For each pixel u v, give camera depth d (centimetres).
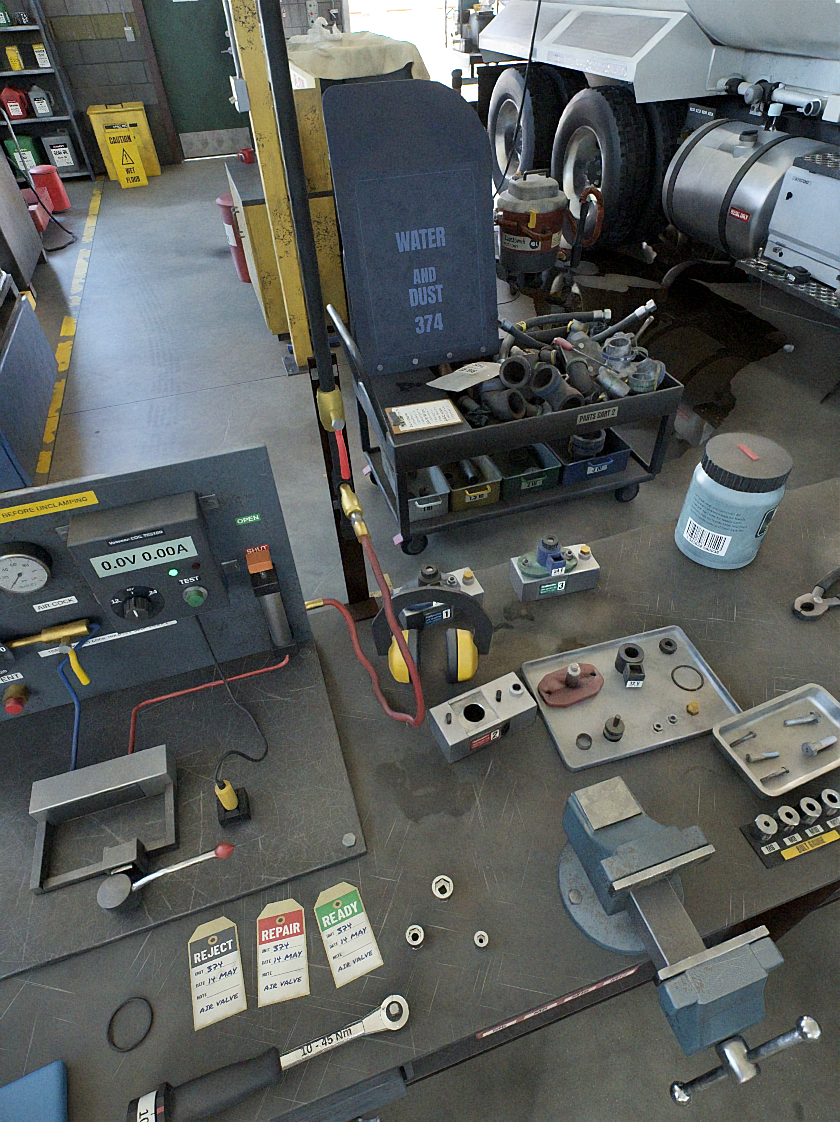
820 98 331.4
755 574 121.8
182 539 82.1
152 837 87.2
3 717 101.0
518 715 95.1
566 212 429.4
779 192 331.5
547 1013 127.3
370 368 237.0
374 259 220.1
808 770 91.8
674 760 94.4
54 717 101.8
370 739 98.5
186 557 84.2
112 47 678.1
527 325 261.5
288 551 97.3
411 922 79.5
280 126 65.1
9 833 88.2
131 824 88.6
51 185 603.8
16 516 79.4
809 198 307.3
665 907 71.1
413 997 73.8
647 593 119.1
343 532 103.7
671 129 426.8
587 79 558.3
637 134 422.6
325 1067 69.3
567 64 445.6
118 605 85.8
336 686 105.9
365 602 118.8
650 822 75.6
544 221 408.6
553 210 404.8
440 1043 70.6
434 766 94.8
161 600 87.6
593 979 74.5
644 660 107.4
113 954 78.0
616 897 72.8
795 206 315.6
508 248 426.8
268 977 75.6
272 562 97.7
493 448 217.4
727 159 355.6
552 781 92.6
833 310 294.8
